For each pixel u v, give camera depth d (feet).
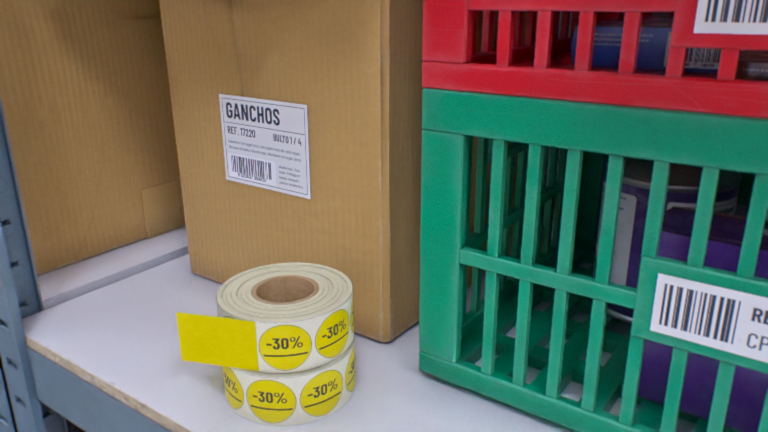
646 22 1.547
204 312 1.862
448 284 1.400
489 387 1.411
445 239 1.372
